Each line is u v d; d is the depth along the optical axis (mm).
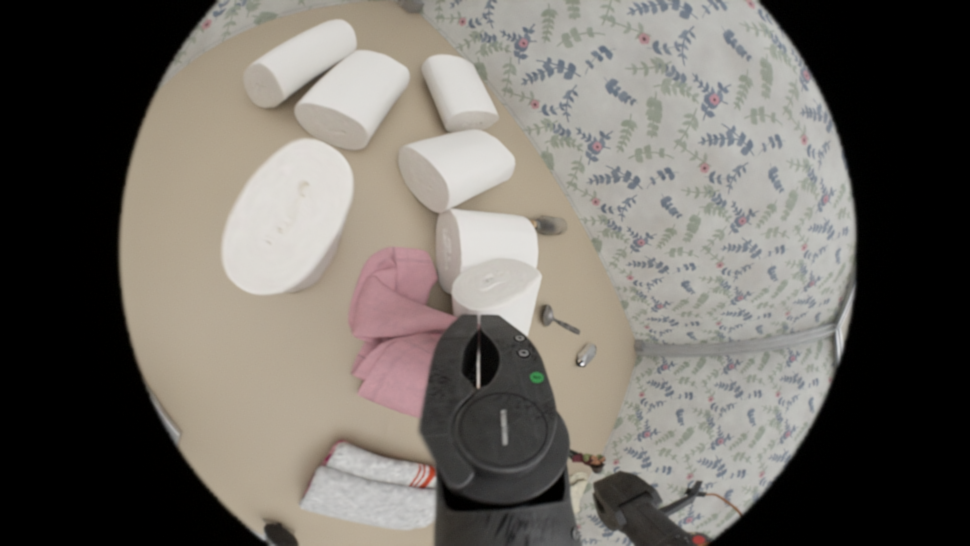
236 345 133
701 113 249
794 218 183
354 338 227
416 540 159
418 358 227
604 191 493
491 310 201
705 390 454
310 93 173
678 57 208
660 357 695
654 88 279
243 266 81
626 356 701
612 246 582
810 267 167
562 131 453
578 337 502
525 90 426
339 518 115
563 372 449
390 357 223
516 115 483
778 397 188
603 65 304
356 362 220
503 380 102
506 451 66
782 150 151
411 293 266
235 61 116
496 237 292
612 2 198
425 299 266
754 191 247
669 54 215
